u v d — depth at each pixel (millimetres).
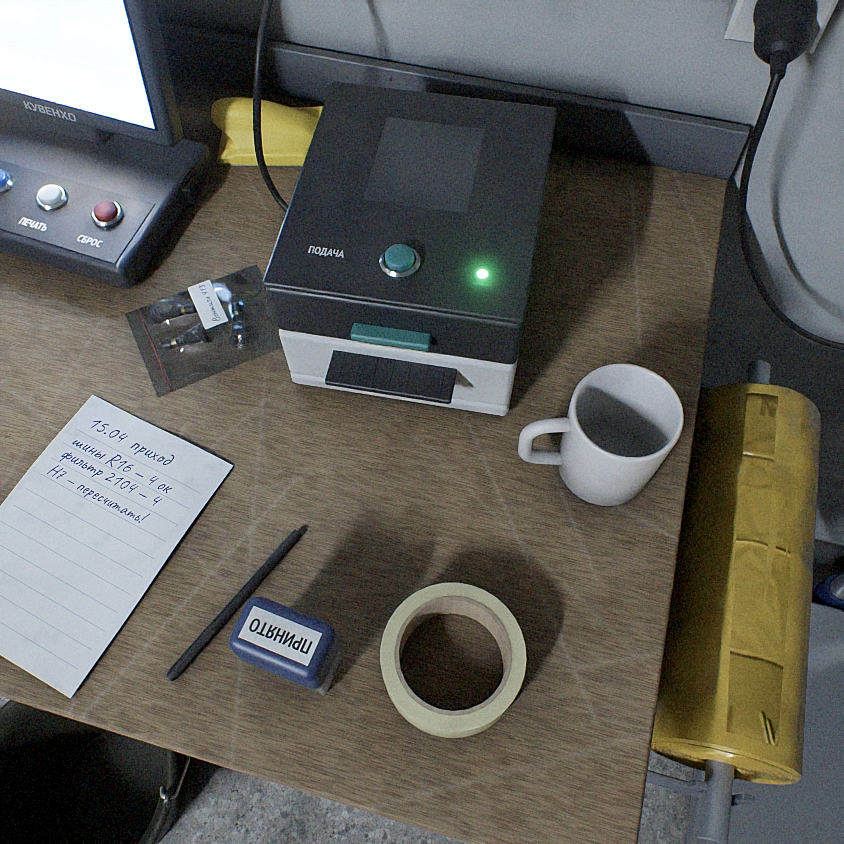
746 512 761
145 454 670
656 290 745
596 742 563
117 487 655
